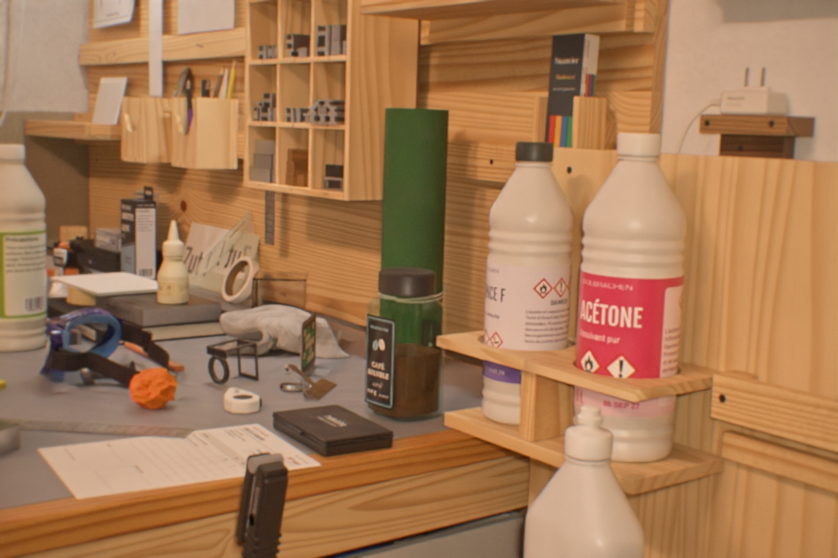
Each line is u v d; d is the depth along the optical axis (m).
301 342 1.288
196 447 1.018
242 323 1.458
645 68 1.187
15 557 0.853
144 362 1.362
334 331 1.526
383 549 1.161
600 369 0.895
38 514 0.836
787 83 1.076
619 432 0.895
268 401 1.193
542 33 1.262
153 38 2.116
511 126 1.360
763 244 0.882
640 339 0.882
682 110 1.178
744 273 0.898
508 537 1.261
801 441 0.830
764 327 0.886
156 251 2.104
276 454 0.832
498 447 1.108
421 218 1.338
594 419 0.808
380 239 1.594
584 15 1.209
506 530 1.258
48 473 0.932
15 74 2.288
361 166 1.432
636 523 0.804
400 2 1.295
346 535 1.043
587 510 0.796
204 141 1.840
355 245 1.646
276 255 1.832
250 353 1.414
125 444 1.020
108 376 1.217
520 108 1.345
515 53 1.346
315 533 1.021
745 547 0.913
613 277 0.881
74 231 2.285
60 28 2.403
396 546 1.171
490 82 1.386
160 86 2.106
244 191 1.906
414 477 1.084
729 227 0.907
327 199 1.699
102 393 1.204
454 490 1.117
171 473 0.941
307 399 1.207
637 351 0.883
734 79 1.124
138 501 0.879
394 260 1.350
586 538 0.789
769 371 0.884
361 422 1.062
